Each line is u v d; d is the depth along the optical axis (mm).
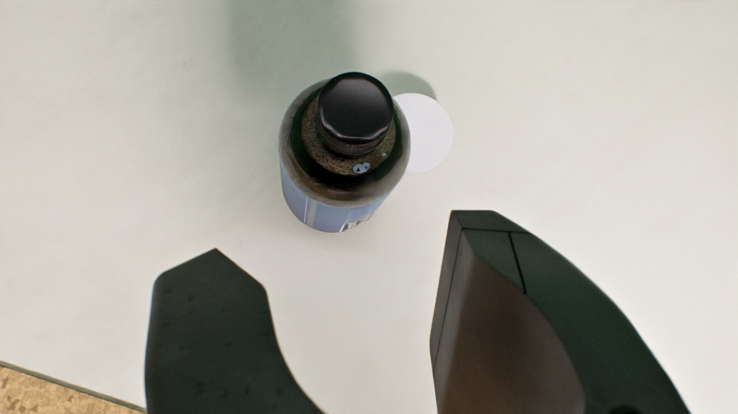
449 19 374
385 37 366
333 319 325
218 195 331
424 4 374
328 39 361
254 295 115
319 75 355
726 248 365
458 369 150
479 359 138
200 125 338
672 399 93
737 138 383
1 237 311
